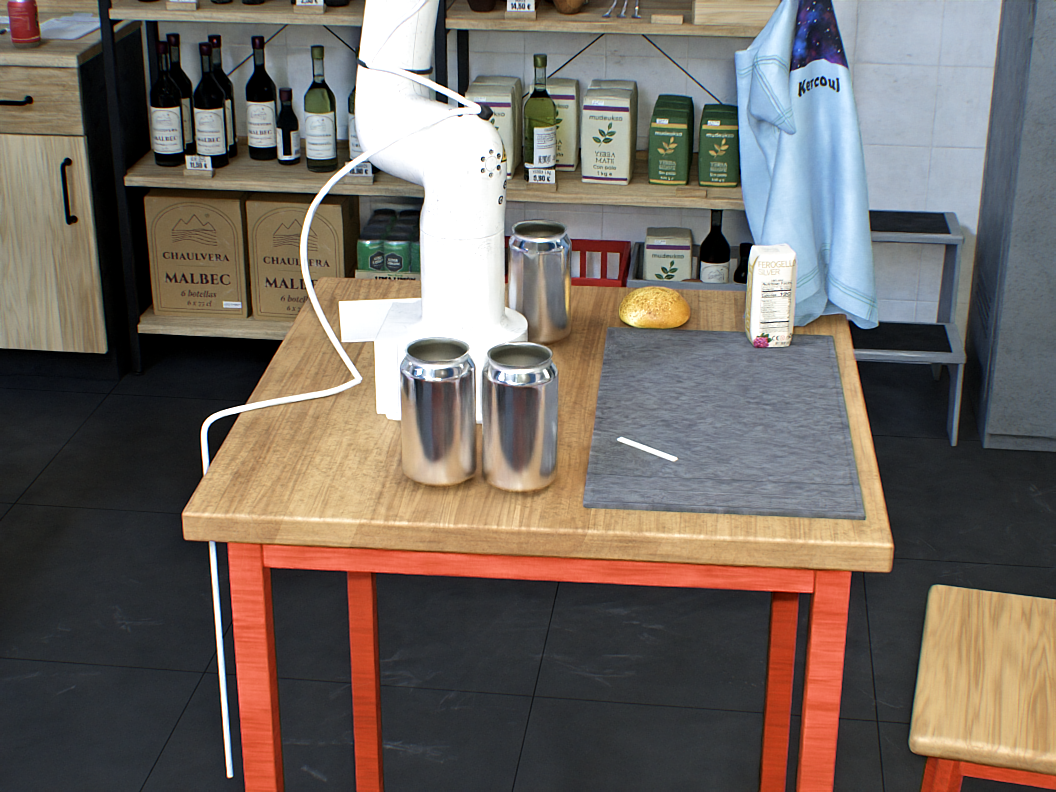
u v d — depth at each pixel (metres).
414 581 3.537
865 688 3.186
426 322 1.696
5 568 3.583
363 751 2.255
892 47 4.269
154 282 4.460
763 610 3.436
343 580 3.541
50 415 4.271
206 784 2.920
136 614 3.418
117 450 4.092
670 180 4.209
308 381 1.782
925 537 3.710
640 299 1.905
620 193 4.166
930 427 4.216
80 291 4.301
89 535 3.713
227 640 3.332
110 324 4.376
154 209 4.382
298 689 3.180
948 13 4.221
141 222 4.563
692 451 1.623
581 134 4.203
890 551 1.473
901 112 4.328
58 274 4.290
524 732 3.058
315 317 1.945
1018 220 3.868
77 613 3.421
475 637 3.343
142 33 4.492
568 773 2.950
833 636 1.543
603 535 1.491
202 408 4.310
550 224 1.864
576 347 1.866
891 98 4.317
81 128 4.134
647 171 4.332
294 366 1.818
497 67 4.411
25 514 3.799
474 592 3.498
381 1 1.664
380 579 3.544
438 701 3.145
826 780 1.603
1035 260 3.899
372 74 1.682
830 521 1.507
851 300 1.911
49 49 4.102
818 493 1.546
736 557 1.488
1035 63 3.731
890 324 4.223
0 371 4.496
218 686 3.188
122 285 4.447
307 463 1.609
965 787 2.916
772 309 1.831
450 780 2.931
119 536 3.709
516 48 4.386
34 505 3.838
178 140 4.338
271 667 1.621
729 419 1.688
